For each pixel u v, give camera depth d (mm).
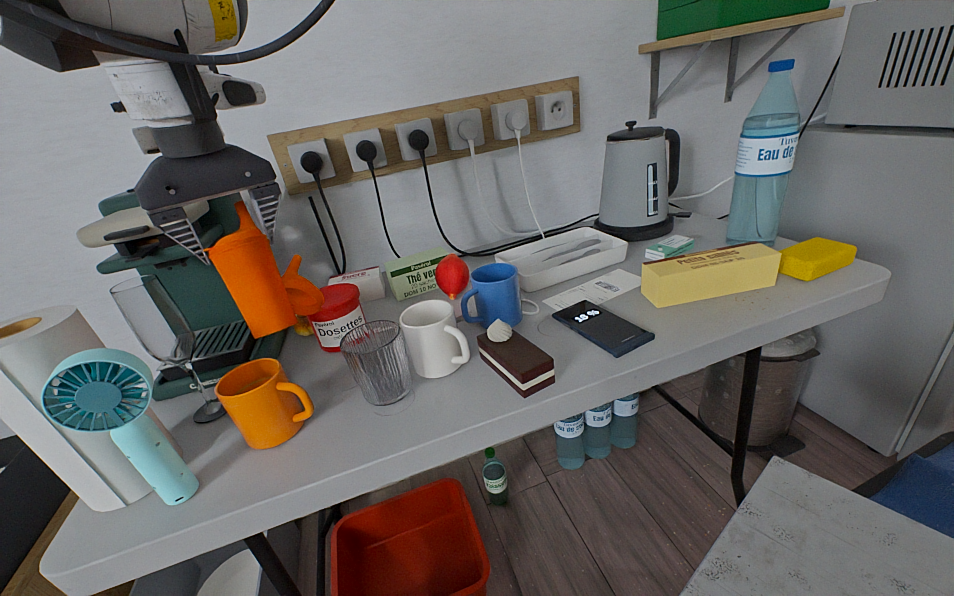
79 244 815
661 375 580
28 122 717
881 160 940
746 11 811
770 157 708
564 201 1103
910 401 1025
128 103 401
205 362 649
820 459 1184
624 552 1048
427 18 831
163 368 637
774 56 1109
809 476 403
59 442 432
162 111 403
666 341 598
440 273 805
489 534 1147
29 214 771
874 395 1102
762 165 719
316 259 968
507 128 913
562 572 1031
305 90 820
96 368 392
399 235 1005
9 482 801
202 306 745
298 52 790
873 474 1121
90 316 875
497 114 896
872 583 320
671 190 993
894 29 878
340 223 950
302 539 1226
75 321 434
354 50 816
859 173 988
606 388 556
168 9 312
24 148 730
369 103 864
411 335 571
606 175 920
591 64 969
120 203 645
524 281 780
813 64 1157
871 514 364
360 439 523
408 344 591
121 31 300
